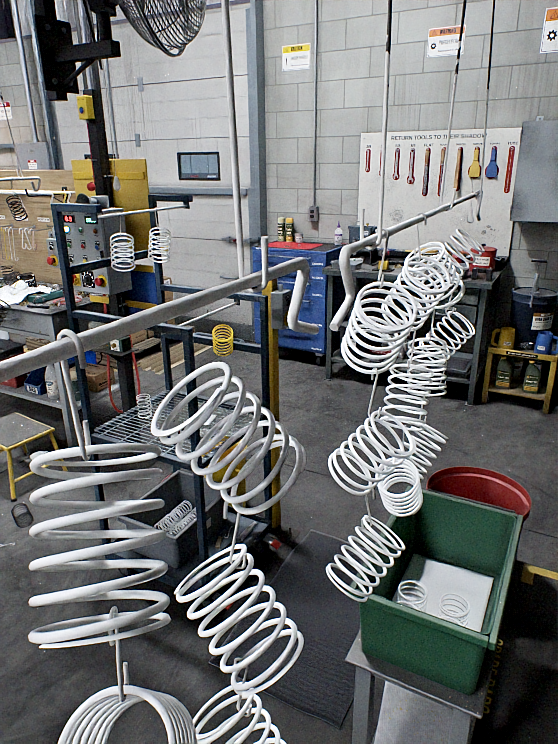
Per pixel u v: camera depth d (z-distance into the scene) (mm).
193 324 5643
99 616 358
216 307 5438
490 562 1722
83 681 1892
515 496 2228
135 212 1896
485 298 3650
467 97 3923
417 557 1798
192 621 2132
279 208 4901
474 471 2351
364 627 1421
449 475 2348
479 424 3663
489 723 1734
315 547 2514
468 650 1283
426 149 4145
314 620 2122
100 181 2711
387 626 1380
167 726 371
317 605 2193
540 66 3662
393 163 4292
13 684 1885
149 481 3065
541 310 3836
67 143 5743
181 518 2443
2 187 3635
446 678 1351
